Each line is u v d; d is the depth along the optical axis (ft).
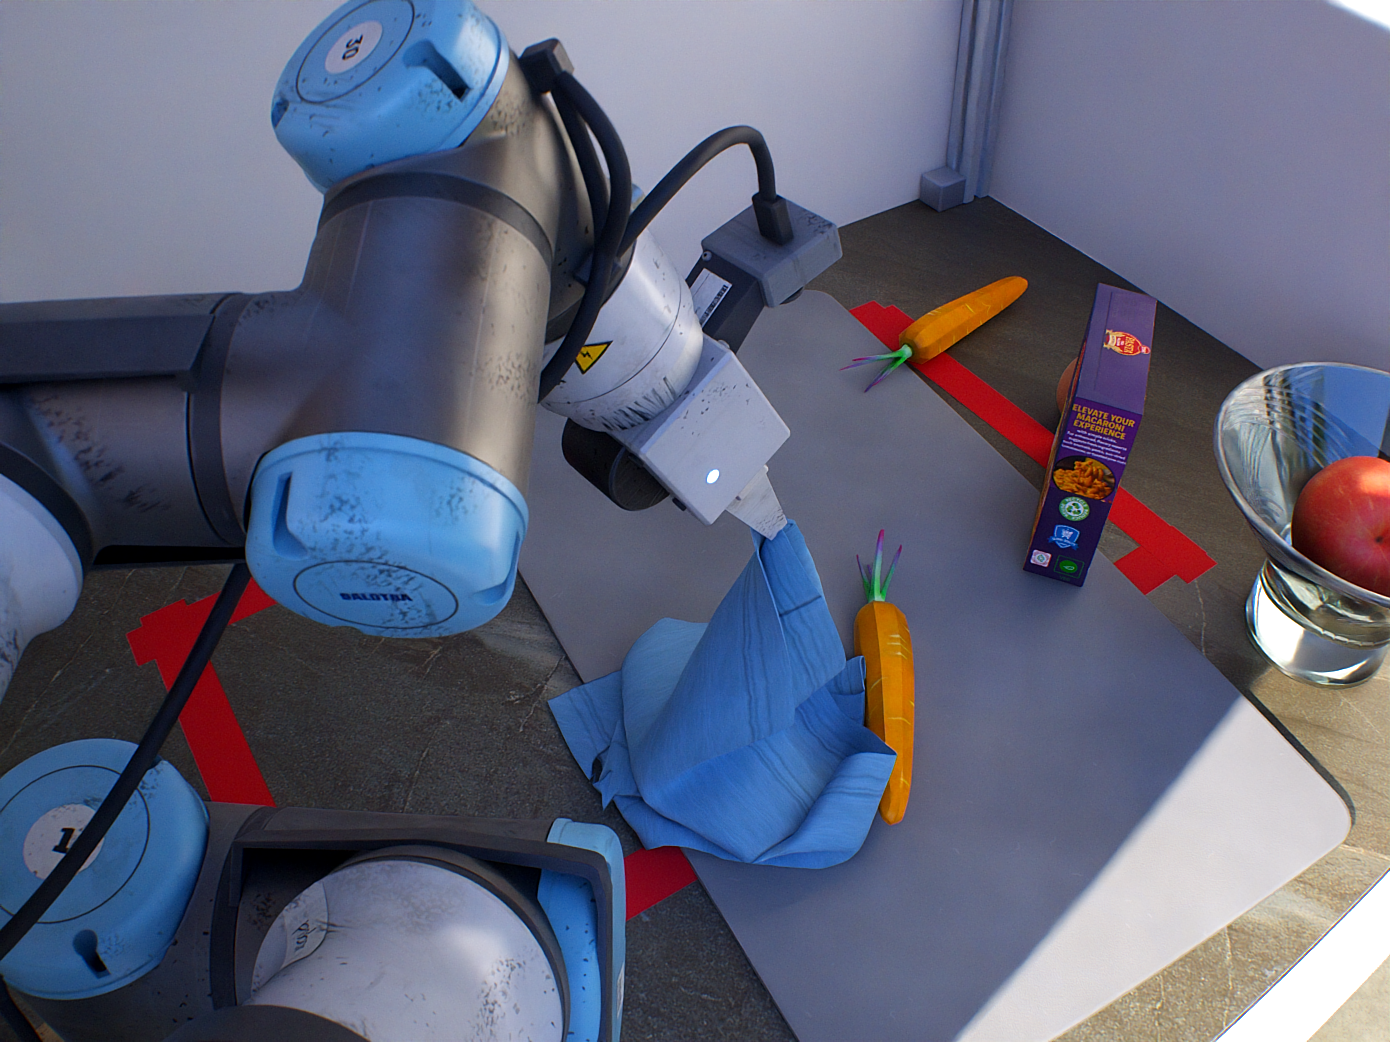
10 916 1.097
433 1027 0.867
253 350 0.860
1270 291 2.733
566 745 2.106
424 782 2.052
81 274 2.168
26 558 0.827
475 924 1.036
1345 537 1.959
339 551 0.815
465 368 0.874
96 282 2.197
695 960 1.814
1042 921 1.827
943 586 2.339
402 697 2.183
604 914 1.139
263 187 2.295
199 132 2.146
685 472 1.362
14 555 0.818
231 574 1.044
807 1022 1.723
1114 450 2.096
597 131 1.015
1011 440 2.663
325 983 0.851
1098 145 3.006
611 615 2.300
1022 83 3.136
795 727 2.056
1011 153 3.292
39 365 0.843
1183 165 2.798
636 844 1.963
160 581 2.397
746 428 1.390
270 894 1.160
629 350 1.206
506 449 0.886
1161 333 2.957
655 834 1.919
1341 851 1.898
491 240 0.933
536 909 1.131
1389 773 2.004
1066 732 2.085
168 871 1.144
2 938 0.926
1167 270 2.990
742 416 1.374
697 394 1.307
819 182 3.169
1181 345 2.921
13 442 0.832
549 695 2.185
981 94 3.169
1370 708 2.110
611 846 1.246
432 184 0.932
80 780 1.218
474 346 0.886
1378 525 1.938
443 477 0.831
